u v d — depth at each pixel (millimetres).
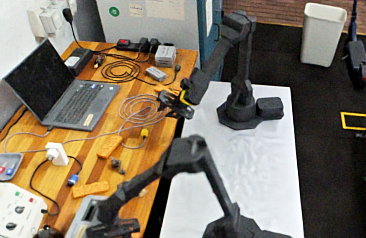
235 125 1482
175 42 1999
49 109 1445
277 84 3229
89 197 1122
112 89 1593
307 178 2516
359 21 4304
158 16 1877
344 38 3962
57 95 1492
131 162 1346
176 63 1811
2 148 1314
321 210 2343
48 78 1444
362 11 4515
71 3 1675
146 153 1385
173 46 1862
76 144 1372
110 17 1875
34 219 1082
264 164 1367
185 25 1920
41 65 1410
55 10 1563
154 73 1692
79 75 1661
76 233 1030
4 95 1449
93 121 1444
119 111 1520
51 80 1461
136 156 1369
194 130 1445
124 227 1030
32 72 1364
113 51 1822
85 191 1217
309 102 3108
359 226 2294
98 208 1058
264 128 1505
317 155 2683
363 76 3163
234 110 1455
